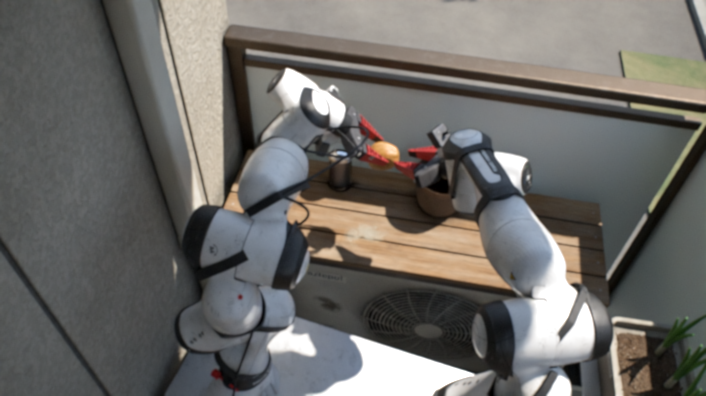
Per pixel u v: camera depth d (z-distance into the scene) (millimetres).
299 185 1019
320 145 1482
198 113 1539
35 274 953
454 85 1639
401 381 1580
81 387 1154
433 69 1573
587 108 1604
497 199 1046
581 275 1651
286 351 1624
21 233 902
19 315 927
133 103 1188
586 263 1677
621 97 1534
